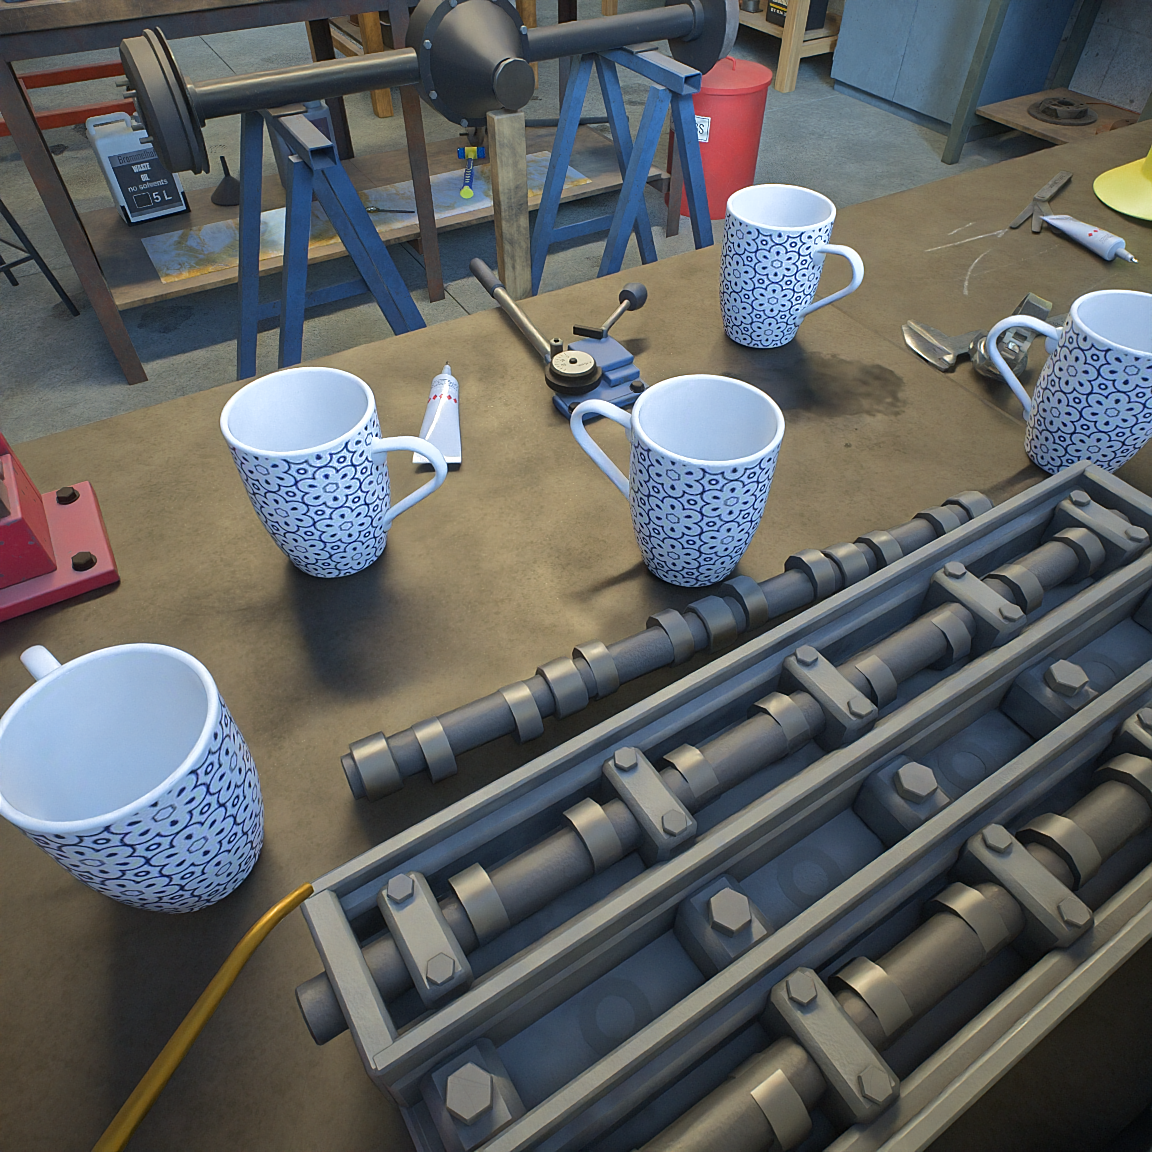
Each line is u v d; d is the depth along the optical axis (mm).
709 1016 270
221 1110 327
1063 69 3308
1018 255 826
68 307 2451
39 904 383
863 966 278
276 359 2334
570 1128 250
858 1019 266
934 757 372
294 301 1730
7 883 389
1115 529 414
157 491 581
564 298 768
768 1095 251
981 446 616
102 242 2390
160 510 568
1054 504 438
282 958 366
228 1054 340
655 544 487
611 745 337
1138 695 355
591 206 3034
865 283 787
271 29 4631
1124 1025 348
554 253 2778
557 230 2378
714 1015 272
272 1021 349
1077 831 304
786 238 621
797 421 637
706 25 1951
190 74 4082
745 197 670
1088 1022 349
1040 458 590
